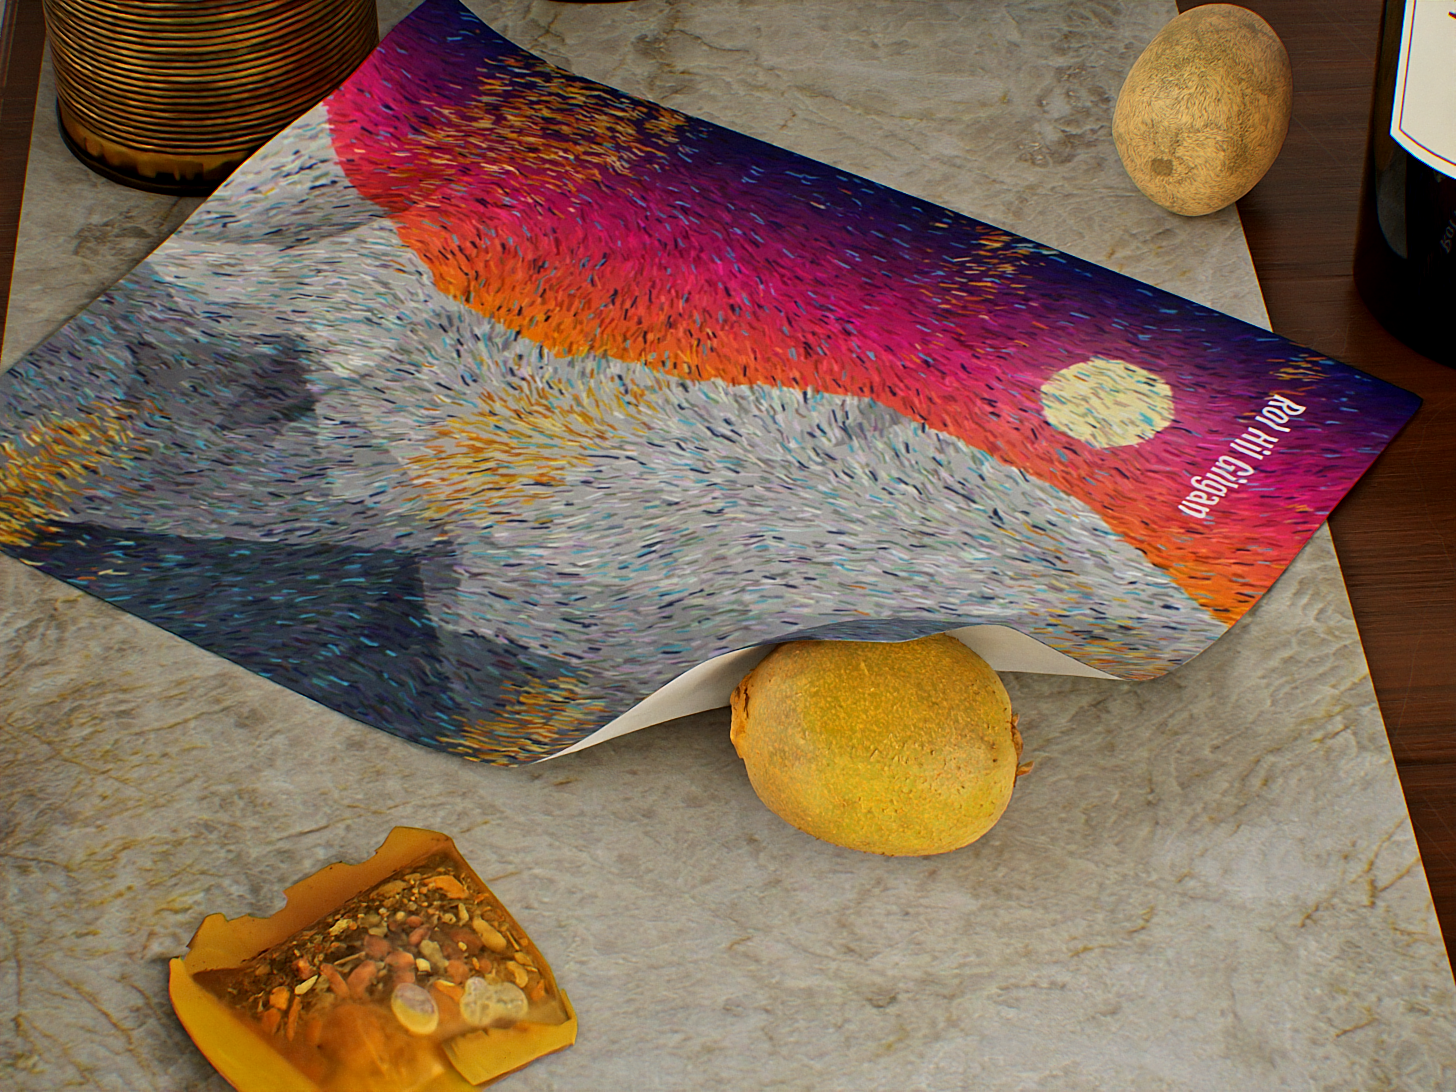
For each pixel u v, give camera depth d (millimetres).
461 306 856
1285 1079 680
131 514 802
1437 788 738
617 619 776
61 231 881
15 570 790
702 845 727
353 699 758
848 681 700
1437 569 787
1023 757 744
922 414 825
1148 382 832
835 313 852
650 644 770
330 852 727
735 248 871
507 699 758
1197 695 757
